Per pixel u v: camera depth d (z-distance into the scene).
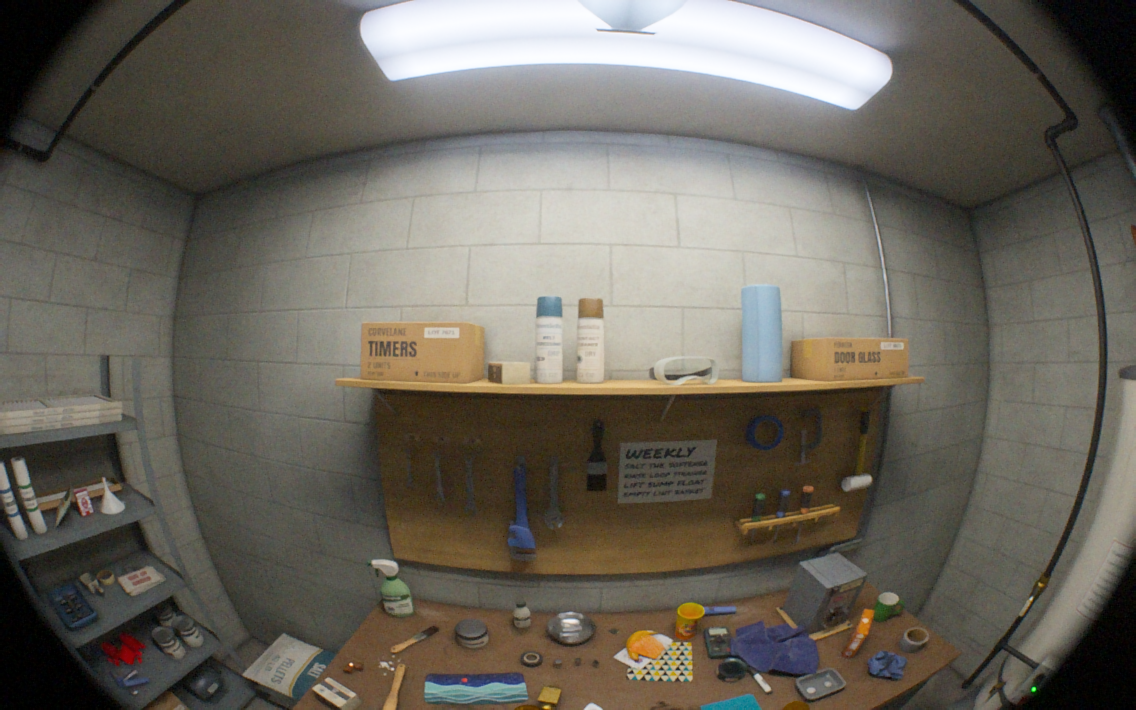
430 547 0.953
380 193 1.022
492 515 0.956
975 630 0.453
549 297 0.844
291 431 0.993
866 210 1.003
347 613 0.959
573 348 0.994
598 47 0.563
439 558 0.951
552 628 0.856
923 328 0.982
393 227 1.016
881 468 0.925
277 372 1.002
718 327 0.992
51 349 0.352
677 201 1.009
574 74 0.740
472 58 0.587
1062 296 0.509
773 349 0.815
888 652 0.426
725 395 0.984
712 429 0.960
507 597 0.962
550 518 0.911
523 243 1.008
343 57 0.558
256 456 0.990
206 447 0.993
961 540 0.882
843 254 0.997
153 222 0.812
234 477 0.987
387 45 0.497
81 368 0.504
